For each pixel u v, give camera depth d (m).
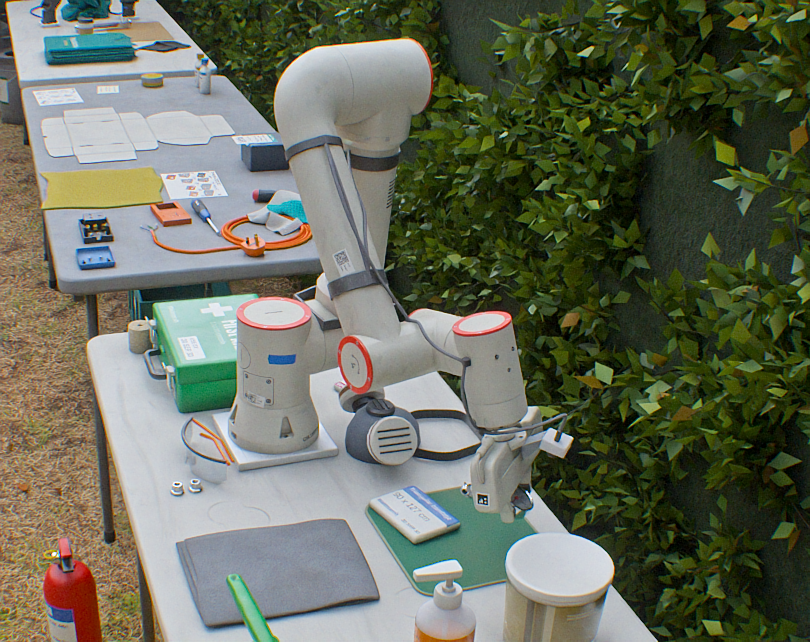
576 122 2.109
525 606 1.405
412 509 1.730
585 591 1.383
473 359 1.551
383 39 3.346
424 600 1.564
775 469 1.827
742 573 1.971
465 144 2.440
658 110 1.959
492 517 1.747
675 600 1.956
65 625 2.295
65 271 2.503
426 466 1.875
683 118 1.979
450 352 1.587
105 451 2.745
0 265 4.398
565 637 1.408
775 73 1.579
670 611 1.989
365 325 1.575
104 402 1.998
